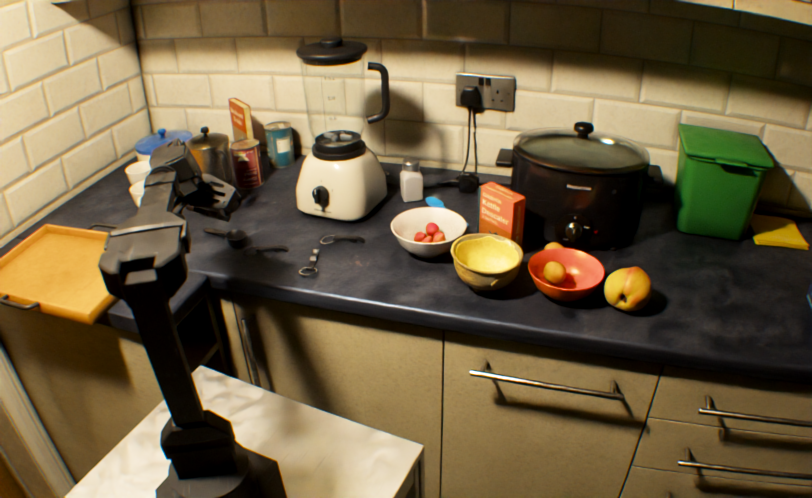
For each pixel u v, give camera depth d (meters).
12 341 1.300
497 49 1.393
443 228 1.271
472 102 1.444
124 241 0.674
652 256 1.214
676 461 1.117
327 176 1.312
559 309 1.070
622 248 1.243
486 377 1.081
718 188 1.205
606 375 1.056
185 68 1.662
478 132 1.518
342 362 1.232
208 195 1.013
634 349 0.986
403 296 1.113
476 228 1.323
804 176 1.306
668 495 1.160
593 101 1.393
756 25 1.171
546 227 1.229
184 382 0.729
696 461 1.103
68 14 1.372
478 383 1.154
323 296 1.126
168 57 1.658
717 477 1.111
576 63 1.354
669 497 1.156
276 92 1.623
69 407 1.366
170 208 0.778
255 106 1.664
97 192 1.539
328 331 1.197
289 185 1.529
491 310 1.072
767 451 1.039
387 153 1.626
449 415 1.223
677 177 1.328
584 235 1.207
